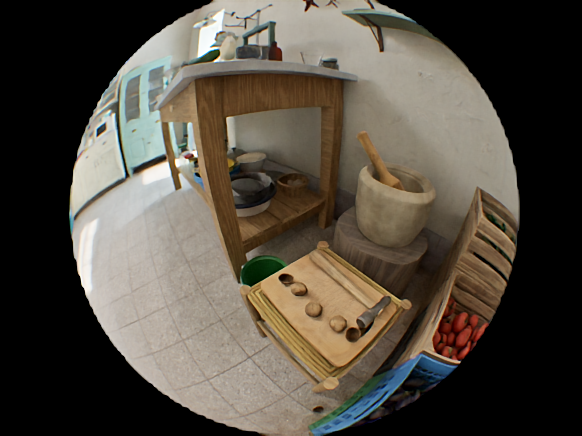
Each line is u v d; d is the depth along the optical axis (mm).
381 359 506
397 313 372
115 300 607
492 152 383
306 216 989
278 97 587
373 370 473
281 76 551
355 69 716
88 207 1503
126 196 1643
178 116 657
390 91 656
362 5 399
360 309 378
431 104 544
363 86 739
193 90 397
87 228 1102
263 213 923
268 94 557
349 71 745
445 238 713
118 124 1822
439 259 754
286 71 499
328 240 1082
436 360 219
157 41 1333
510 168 290
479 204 386
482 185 487
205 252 1002
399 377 233
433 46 339
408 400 157
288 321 378
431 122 584
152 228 1169
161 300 707
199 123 445
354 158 968
